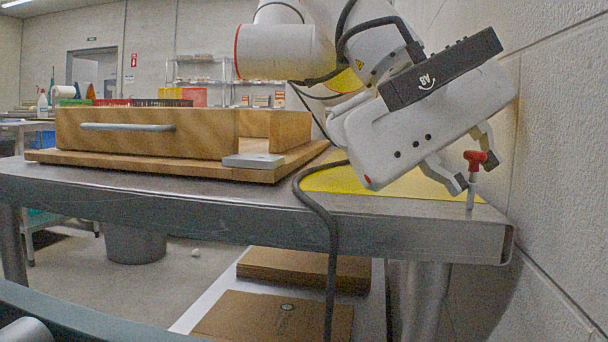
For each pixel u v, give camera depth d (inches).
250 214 13.78
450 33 29.54
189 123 18.93
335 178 19.51
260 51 18.85
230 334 39.39
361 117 13.69
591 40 8.54
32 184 15.73
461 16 25.32
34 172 16.88
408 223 12.80
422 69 11.48
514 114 14.90
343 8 14.26
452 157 27.52
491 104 14.02
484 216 12.91
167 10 276.95
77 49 296.58
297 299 48.68
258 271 59.13
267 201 14.05
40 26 302.37
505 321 13.59
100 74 572.01
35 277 68.99
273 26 19.17
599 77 8.24
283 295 54.56
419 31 52.82
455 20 27.45
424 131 13.59
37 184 15.66
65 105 115.10
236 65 19.35
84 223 108.73
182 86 282.73
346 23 14.58
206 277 80.27
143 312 62.74
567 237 9.65
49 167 18.59
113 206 14.90
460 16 25.65
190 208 14.20
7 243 19.03
